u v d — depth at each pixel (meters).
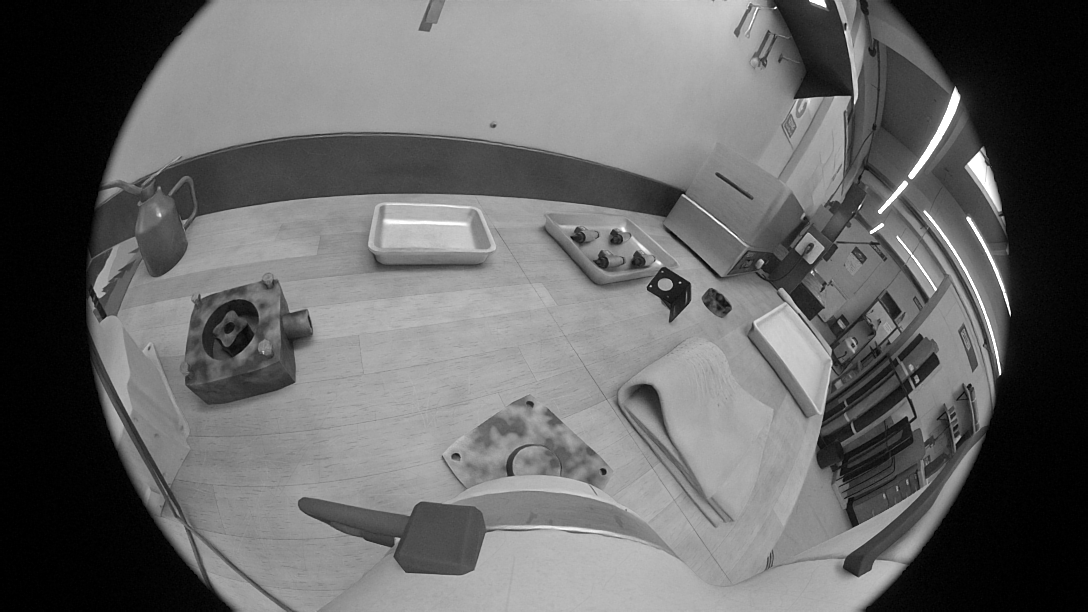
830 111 0.752
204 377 0.082
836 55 0.243
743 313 0.492
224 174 0.178
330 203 0.307
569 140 0.450
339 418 0.147
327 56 0.171
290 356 0.149
